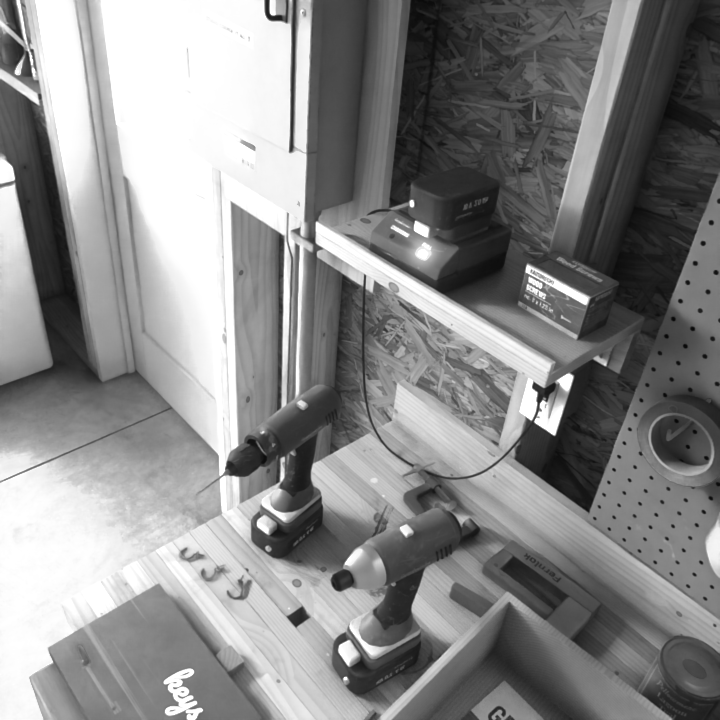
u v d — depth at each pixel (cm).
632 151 96.2
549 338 88.3
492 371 138.8
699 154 95.6
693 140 95.5
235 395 196.3
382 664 95.1
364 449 134.3
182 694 92.9
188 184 204.1
